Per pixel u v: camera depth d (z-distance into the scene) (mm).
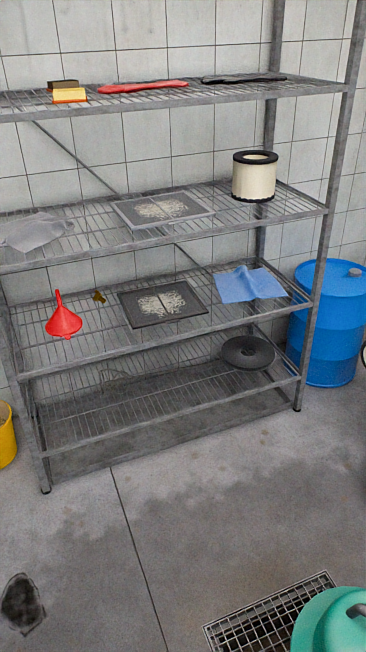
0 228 1626
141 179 1938
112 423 2280
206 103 1346
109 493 1949
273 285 2080
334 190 1683
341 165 1636
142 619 1539
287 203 2278
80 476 2025
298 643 1063
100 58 1648
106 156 1835
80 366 2290
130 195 1921
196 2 1668
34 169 1761
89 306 2167
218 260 2304
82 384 2176
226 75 1785
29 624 1534
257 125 2004
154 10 1632
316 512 1852
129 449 2141
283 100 1988
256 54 1844
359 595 1038
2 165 1712
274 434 2200
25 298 2026
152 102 1289
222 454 2107
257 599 1583
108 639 1492
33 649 1473
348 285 2254
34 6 1501
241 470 2031
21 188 1780
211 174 2045
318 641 1012
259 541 1756
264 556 1707
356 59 1446
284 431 2214
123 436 2208
